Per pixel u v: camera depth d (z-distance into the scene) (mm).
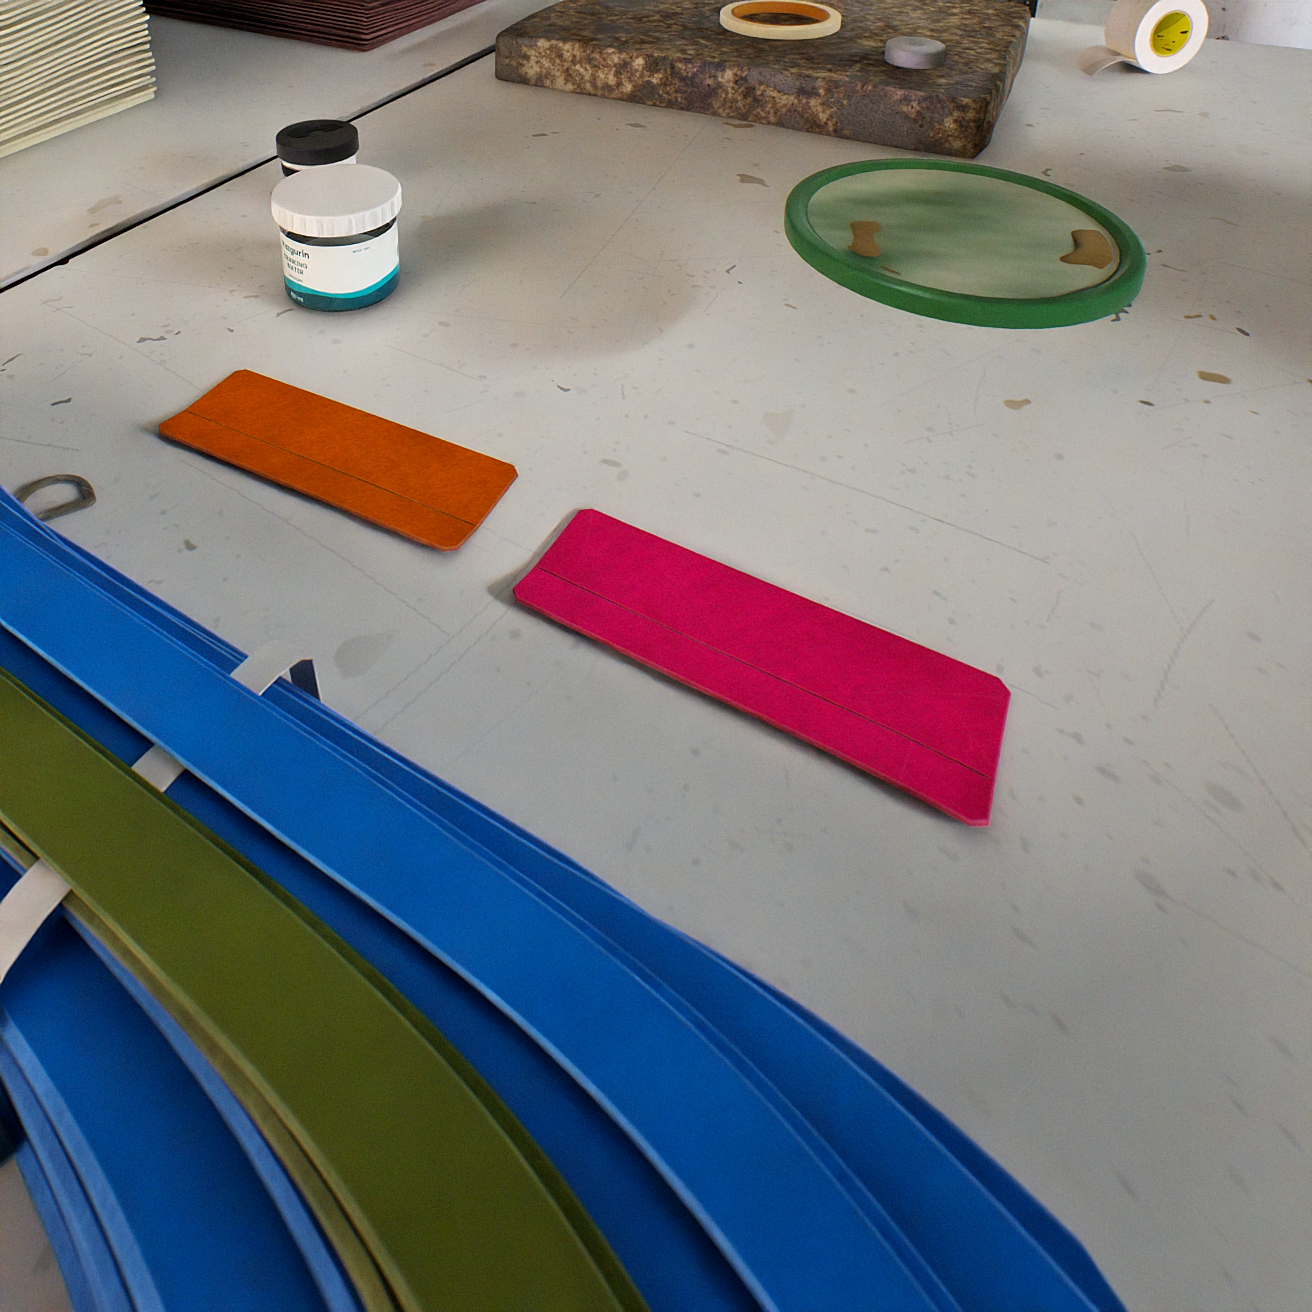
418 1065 213
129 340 568
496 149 799
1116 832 309
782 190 714
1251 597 383
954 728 333
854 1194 205
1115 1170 257
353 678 362
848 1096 215
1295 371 505
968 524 418
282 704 295
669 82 858
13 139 825
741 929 283
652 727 340
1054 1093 263
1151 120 807
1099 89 875
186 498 450
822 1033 227
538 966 226
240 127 862
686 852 302
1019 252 460
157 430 494
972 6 960
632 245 648
